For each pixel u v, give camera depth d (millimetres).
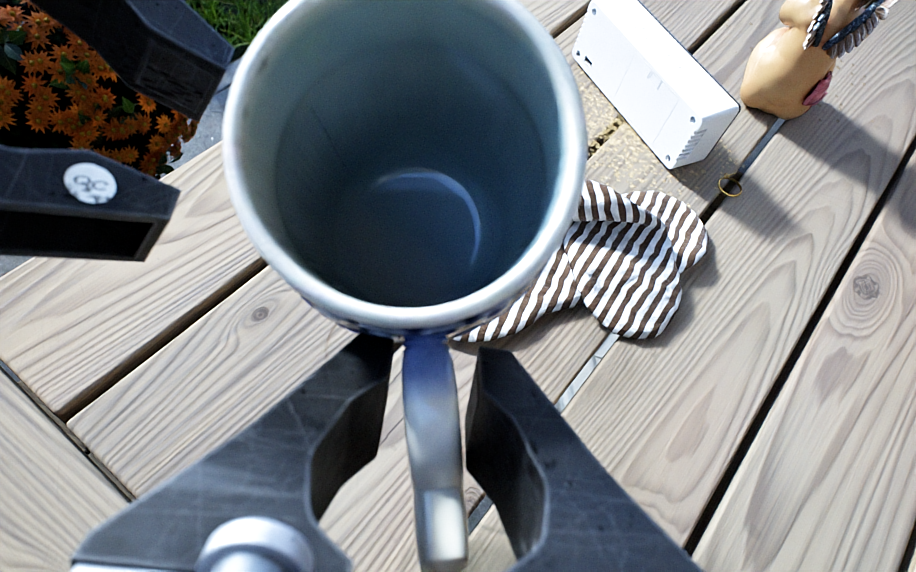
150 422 333
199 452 328
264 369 356
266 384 352
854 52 597
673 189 475
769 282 441
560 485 123
